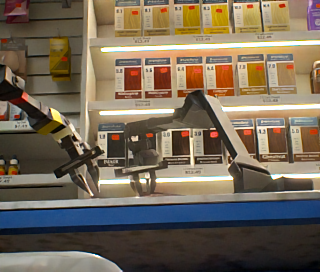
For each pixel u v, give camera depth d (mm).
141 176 2263
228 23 2519
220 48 2493
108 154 2325
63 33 2731
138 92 2417
